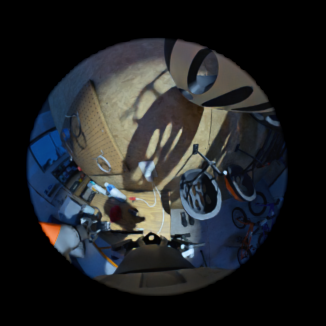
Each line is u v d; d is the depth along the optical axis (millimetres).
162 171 381
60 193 489
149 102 159
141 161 344
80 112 125
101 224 302
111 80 80
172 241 81
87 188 1362
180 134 231
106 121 200
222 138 200
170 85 111
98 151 289
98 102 133
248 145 163
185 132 222
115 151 285
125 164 352
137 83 107
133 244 71
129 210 404
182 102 148
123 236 271
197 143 244
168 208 407
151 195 518
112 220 347
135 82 104
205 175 281
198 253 346
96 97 113
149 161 332
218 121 160
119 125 218
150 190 562
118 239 249
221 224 551
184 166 340
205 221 718
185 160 313
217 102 51
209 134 206
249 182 152
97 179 589
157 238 108
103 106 152
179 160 317
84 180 1014
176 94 132
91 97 97
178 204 820
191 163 321
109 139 241
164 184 474
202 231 610
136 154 316
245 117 89
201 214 169
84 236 75
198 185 458
